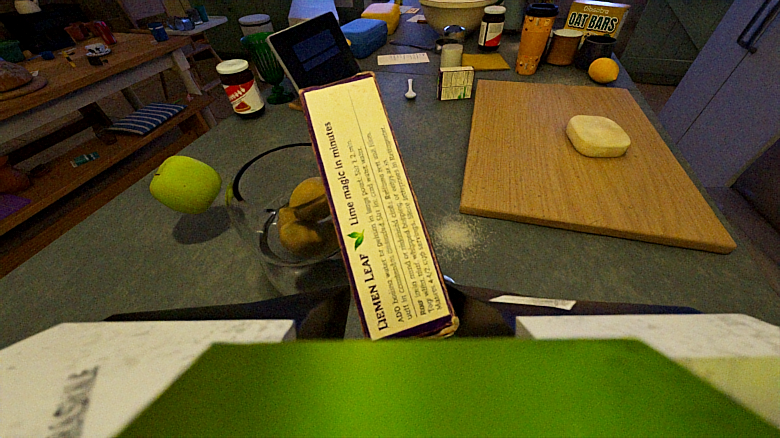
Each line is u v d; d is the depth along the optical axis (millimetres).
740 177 1134
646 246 403
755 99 1380
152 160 1786
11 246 1672
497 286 369
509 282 372
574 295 356
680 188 453
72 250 438
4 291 392
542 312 53
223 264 409
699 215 413
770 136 1277
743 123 1418
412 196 89
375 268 84
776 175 986
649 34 2594
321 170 89
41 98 1332
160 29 1824
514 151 540
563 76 819
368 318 80
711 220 405
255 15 2950
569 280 371
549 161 514
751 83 1416
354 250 84
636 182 467
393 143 92
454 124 656
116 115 2815
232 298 371
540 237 421
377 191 88
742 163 1384
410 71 890
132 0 2131
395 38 1138
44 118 1406
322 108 93
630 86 758
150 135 1627
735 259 383
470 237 426
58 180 1351
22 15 2748
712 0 2333
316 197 276
